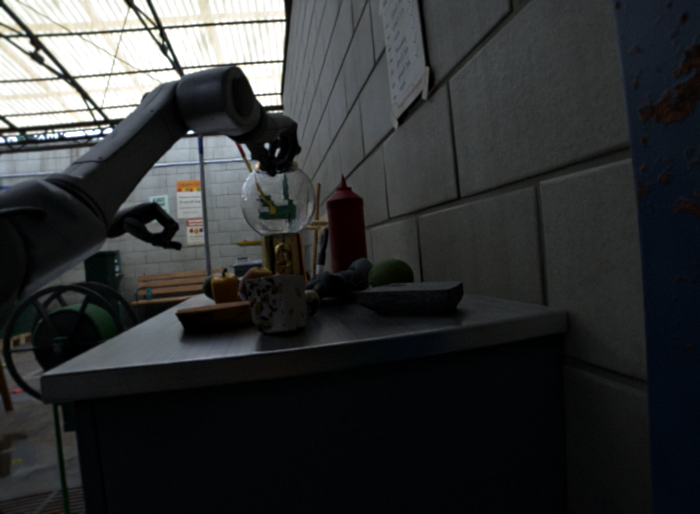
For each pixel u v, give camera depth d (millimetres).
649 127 160
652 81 156
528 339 403
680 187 149
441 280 749
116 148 391
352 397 377
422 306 470
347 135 1457
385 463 382
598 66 349
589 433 395
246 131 541
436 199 741
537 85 436
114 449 330
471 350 403
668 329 159
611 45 332
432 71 705
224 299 623
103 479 332
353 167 1402
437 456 394
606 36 336
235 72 479
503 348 411
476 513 402
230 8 3769
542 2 410
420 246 853
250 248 6765
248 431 355
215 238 6645
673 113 149
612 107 339
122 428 332
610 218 354
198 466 345
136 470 333
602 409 376
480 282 606
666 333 160
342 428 374
